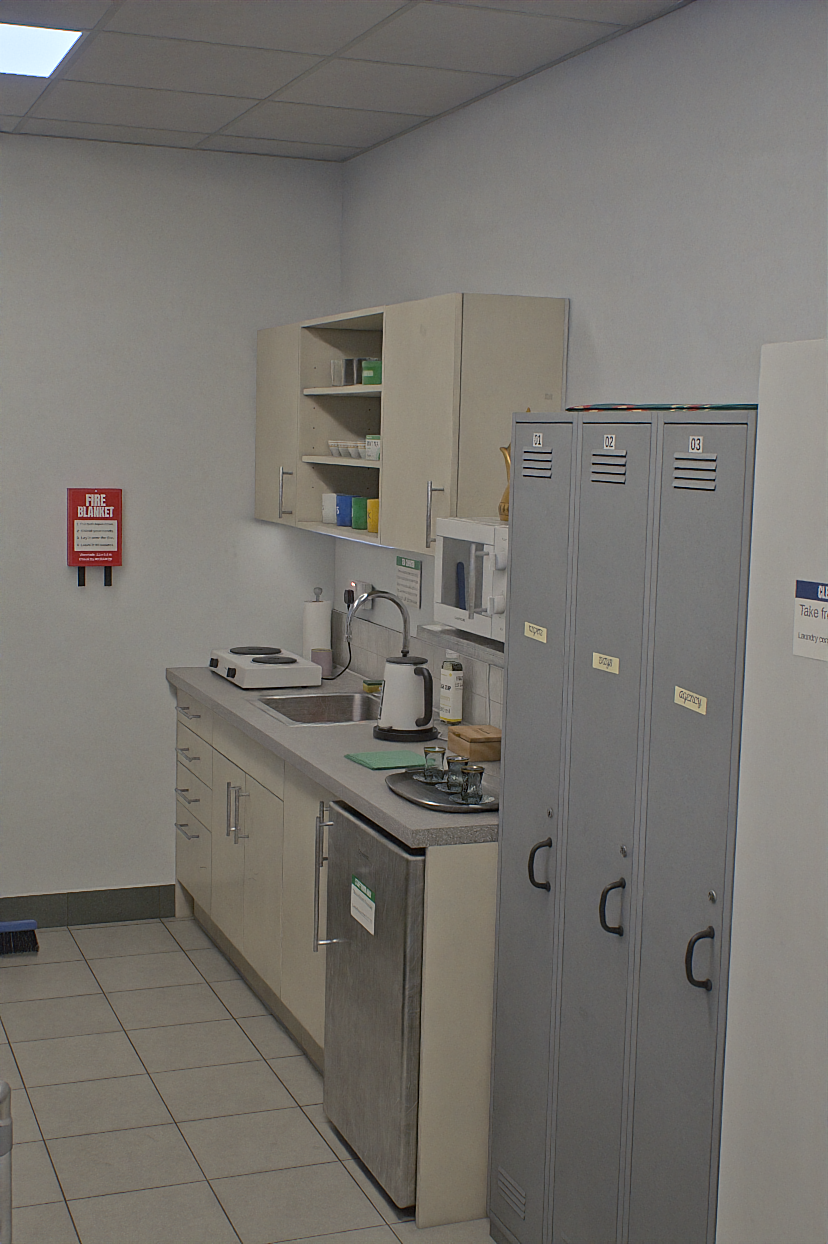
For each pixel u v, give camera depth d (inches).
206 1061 175.82
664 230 142.10
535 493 126.73
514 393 158.35
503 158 173.46
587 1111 120.45
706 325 135.94
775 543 93.98
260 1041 181.95
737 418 99.60
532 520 127.34
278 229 220.95
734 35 131.09
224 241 218.51
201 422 220.40
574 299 158.54
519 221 170.01
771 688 94.66
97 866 222.77
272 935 180.91
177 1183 147.27
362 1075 148.10
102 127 201.51
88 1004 192.26
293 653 218.77
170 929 221.81
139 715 222.29
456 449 156.94
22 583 214.44
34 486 213.46
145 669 221.80
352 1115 151.01
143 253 214.84
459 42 153.39
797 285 123.62
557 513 123.17
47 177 209.27
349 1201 144.62
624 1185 115.36
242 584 225.26
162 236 215.46
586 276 156.07
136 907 225.20
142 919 225.76
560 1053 124.53
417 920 137.20
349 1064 151.54
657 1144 110.69
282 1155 153.47
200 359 219.30
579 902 121.00
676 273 140.34
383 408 174.49
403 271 202.10
